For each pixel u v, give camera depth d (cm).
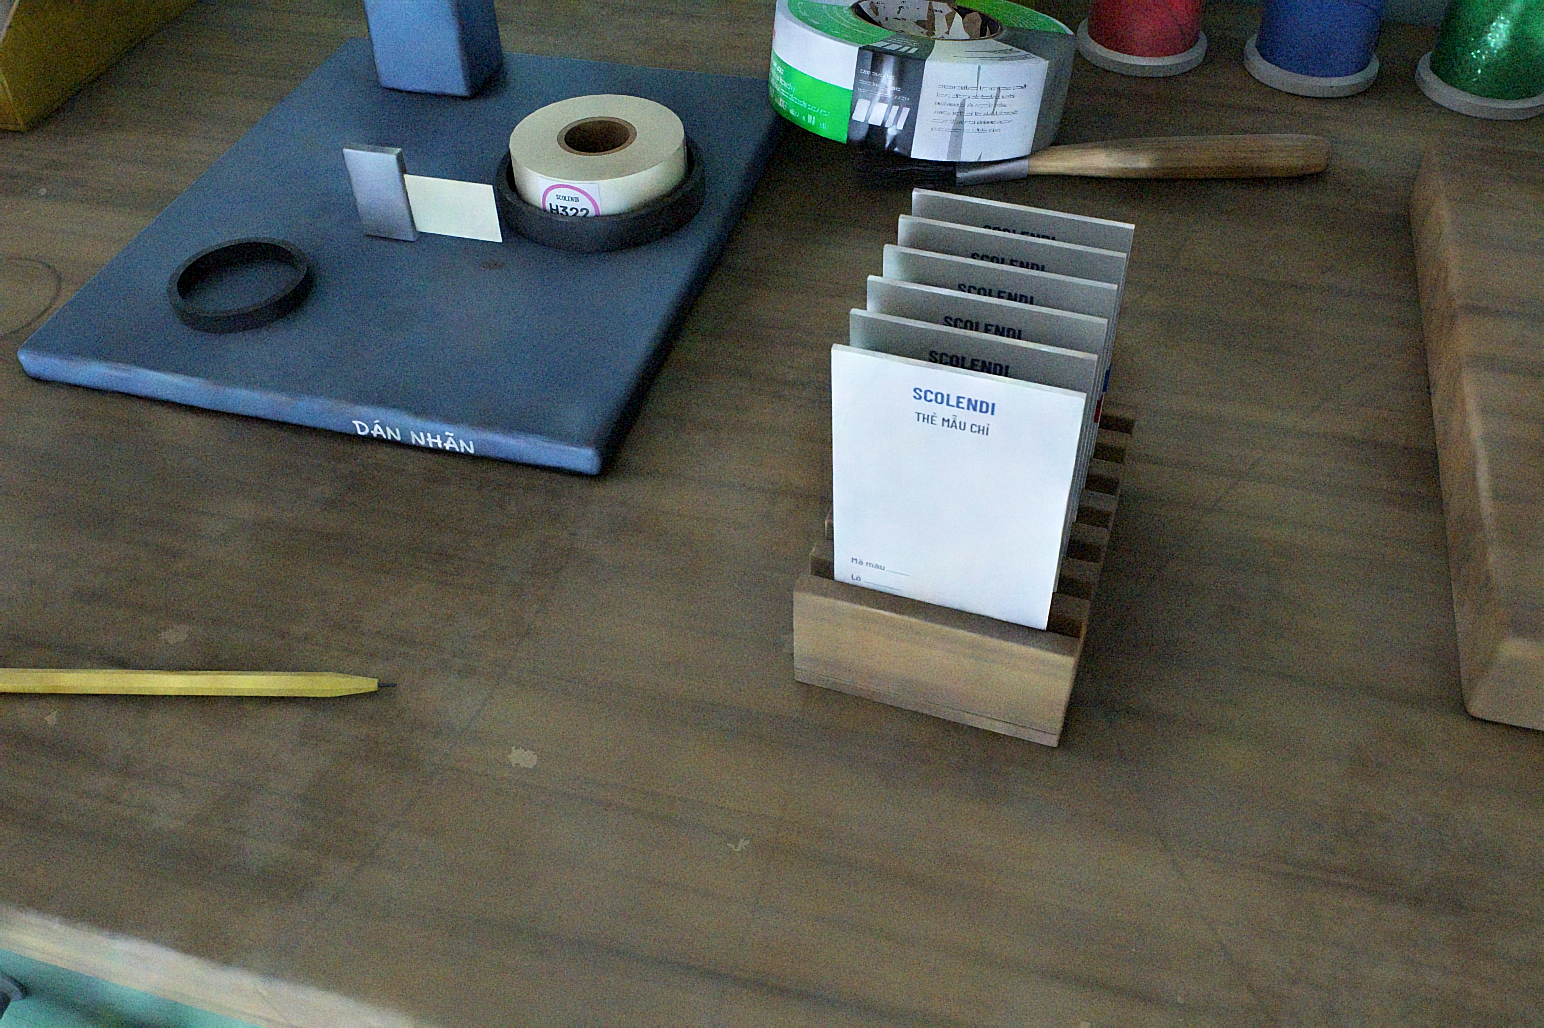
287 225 57.7
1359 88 67.1
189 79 70.8
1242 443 49.0
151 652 42.9
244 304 53.6
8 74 65.3
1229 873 36.6
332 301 53.6
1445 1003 33.8
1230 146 60.3
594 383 49.6
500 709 41.1
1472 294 49.3
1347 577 44.2
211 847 37.8
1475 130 64.7
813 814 38.3
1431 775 38.7
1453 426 46.4
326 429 50.1
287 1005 35.1
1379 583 44.0
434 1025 34.0
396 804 38.7
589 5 76.0
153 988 37.1
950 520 35.8
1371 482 47.4
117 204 62.1
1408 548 45.1
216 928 36.0
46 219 61.3
